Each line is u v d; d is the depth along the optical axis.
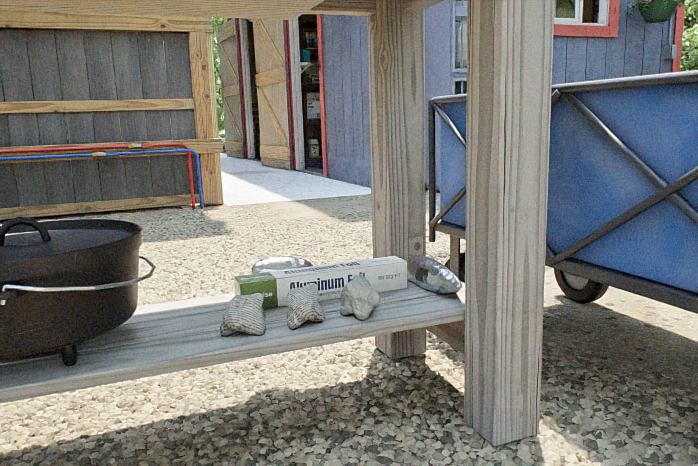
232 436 0.961
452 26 3.575
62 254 0.690
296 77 6.069
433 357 1.249
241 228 2.885
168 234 2.799
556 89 0.975
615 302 1.562
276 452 0.909
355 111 4.535
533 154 0.828
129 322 0.934
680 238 0.805
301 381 1.155
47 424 1.023
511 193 0.826
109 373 0.749
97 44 3.330
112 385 1.166
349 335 0.871
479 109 0.842
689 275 0.797
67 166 3.380
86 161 3.413
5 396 0.708
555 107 1.008
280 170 6.346
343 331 0.866
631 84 0.835
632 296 1.608
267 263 1.077
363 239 2.527
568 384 1.102
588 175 0.952
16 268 0.663
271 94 6.467
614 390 1.079
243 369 1.219
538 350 0.896
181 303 1.025
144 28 3.361
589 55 4.582
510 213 0.831
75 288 0.692
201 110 3.558
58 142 3.341
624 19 4.650
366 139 4.389
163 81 3.495
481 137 0.845
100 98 3.383
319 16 5.028
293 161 6.257
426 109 3.971
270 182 5.100
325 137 5.221
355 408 1.037
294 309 0.867
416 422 0.990
